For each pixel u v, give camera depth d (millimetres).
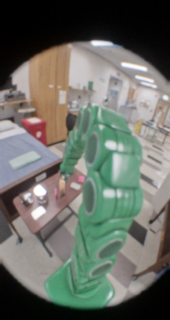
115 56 3197
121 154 175
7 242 1167
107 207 162
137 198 189
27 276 968
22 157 1330
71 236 1398
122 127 206
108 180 165
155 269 830
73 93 3493
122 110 6711
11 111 2246
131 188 184
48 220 772
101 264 224
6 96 1822
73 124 2325
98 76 4038
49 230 1404
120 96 6331
